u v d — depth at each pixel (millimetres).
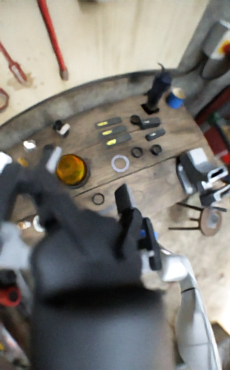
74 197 521
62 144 535
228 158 1229
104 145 519
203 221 817
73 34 178
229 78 408
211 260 1302
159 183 505
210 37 176
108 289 53
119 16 144
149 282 1341
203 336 134
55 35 167
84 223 62
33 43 167
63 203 61
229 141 487
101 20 152
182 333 164
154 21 157
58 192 63
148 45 245
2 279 1256
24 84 277
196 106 740
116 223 88
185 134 508
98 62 292
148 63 326
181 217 1358
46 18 112
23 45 161
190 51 269
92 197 517
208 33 167
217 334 994
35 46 177
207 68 355
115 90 465
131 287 60
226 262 1280
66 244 55
